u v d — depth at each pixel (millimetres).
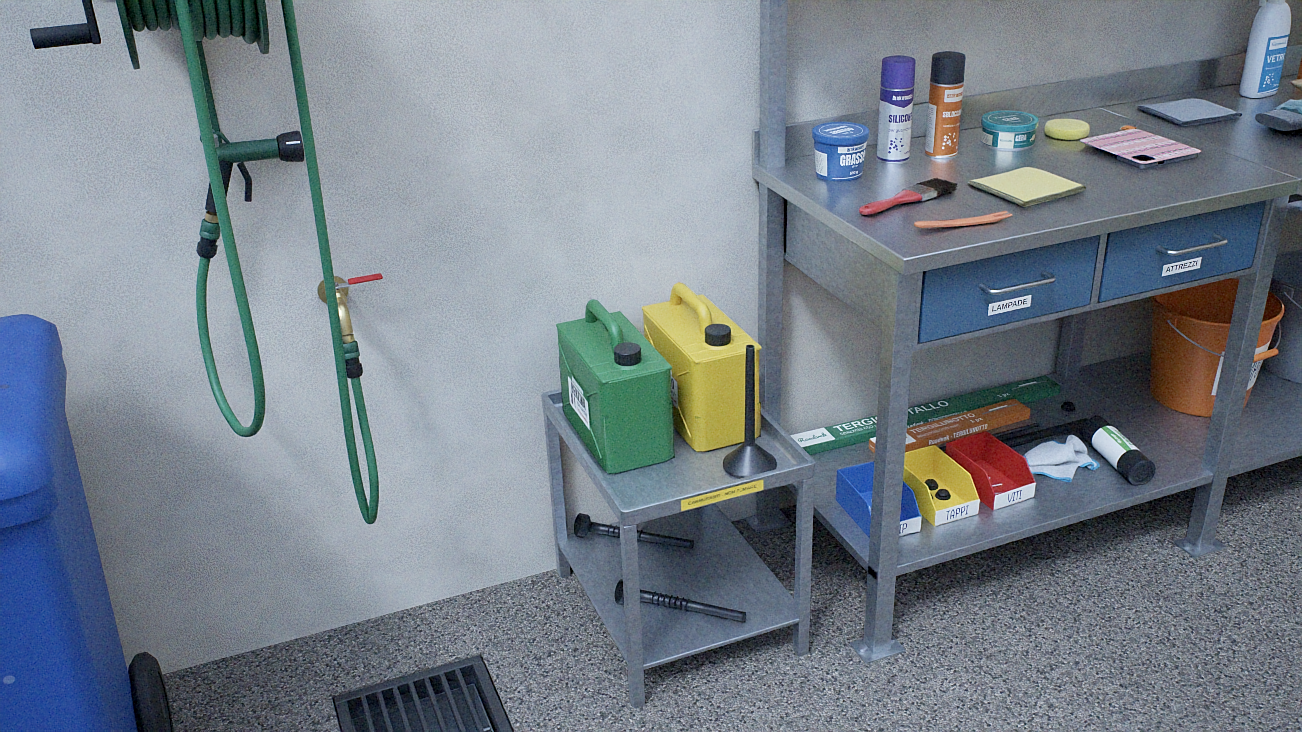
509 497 2570
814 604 2556
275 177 2107
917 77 2513
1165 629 2448
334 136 2115
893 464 2209
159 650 2410
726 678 2367
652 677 2377
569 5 2174
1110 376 2974
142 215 2050
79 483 1928
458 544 2572
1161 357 2796
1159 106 2658
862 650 2412
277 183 2112
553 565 2691
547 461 2568
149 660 2188
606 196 2360
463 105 2178
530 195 2300
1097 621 2477
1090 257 2180
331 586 2497
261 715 2322
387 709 2396
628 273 2451
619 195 2370
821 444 2700
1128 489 2540
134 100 1970
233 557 2385
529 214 2315
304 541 2429
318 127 2098
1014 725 2230
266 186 2107
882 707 2283
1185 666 2352
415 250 2259
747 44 2337
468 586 2628
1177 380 2776
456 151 2209
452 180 2229
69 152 1966
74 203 2002
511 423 2495
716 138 2397
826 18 2377
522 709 2312
